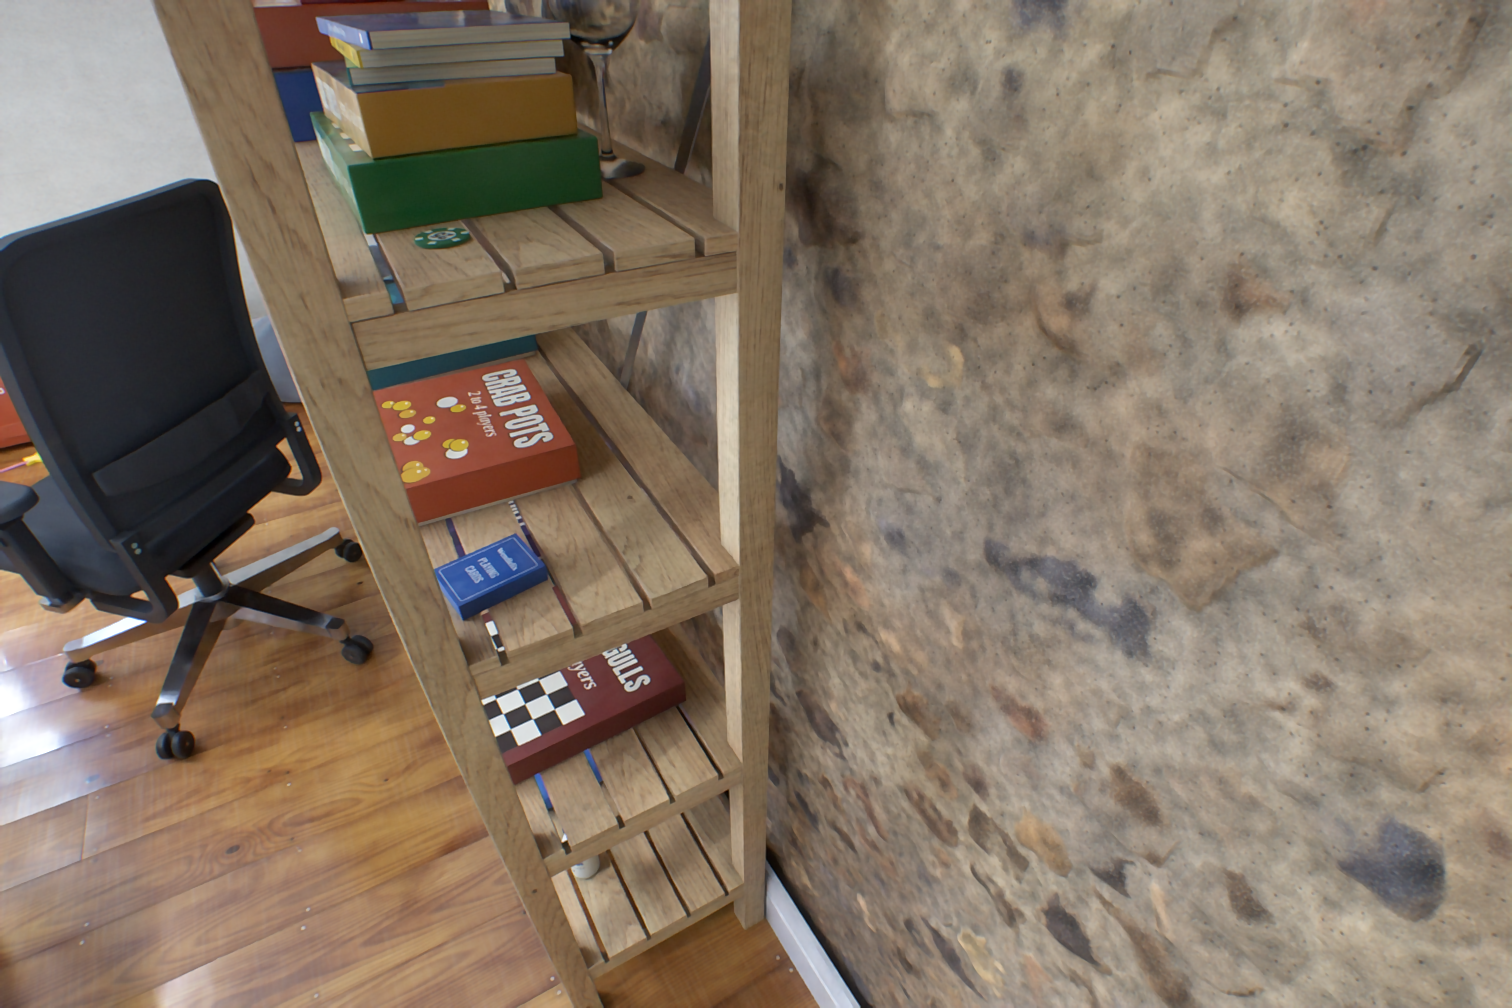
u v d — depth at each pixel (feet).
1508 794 0.982
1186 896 1.571
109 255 3.706
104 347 3.891
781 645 3.128
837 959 3.881
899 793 2.647
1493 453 0.886
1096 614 1.573
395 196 1.714
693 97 2.067
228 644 5.886
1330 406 1.044
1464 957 1.085
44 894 4.218
